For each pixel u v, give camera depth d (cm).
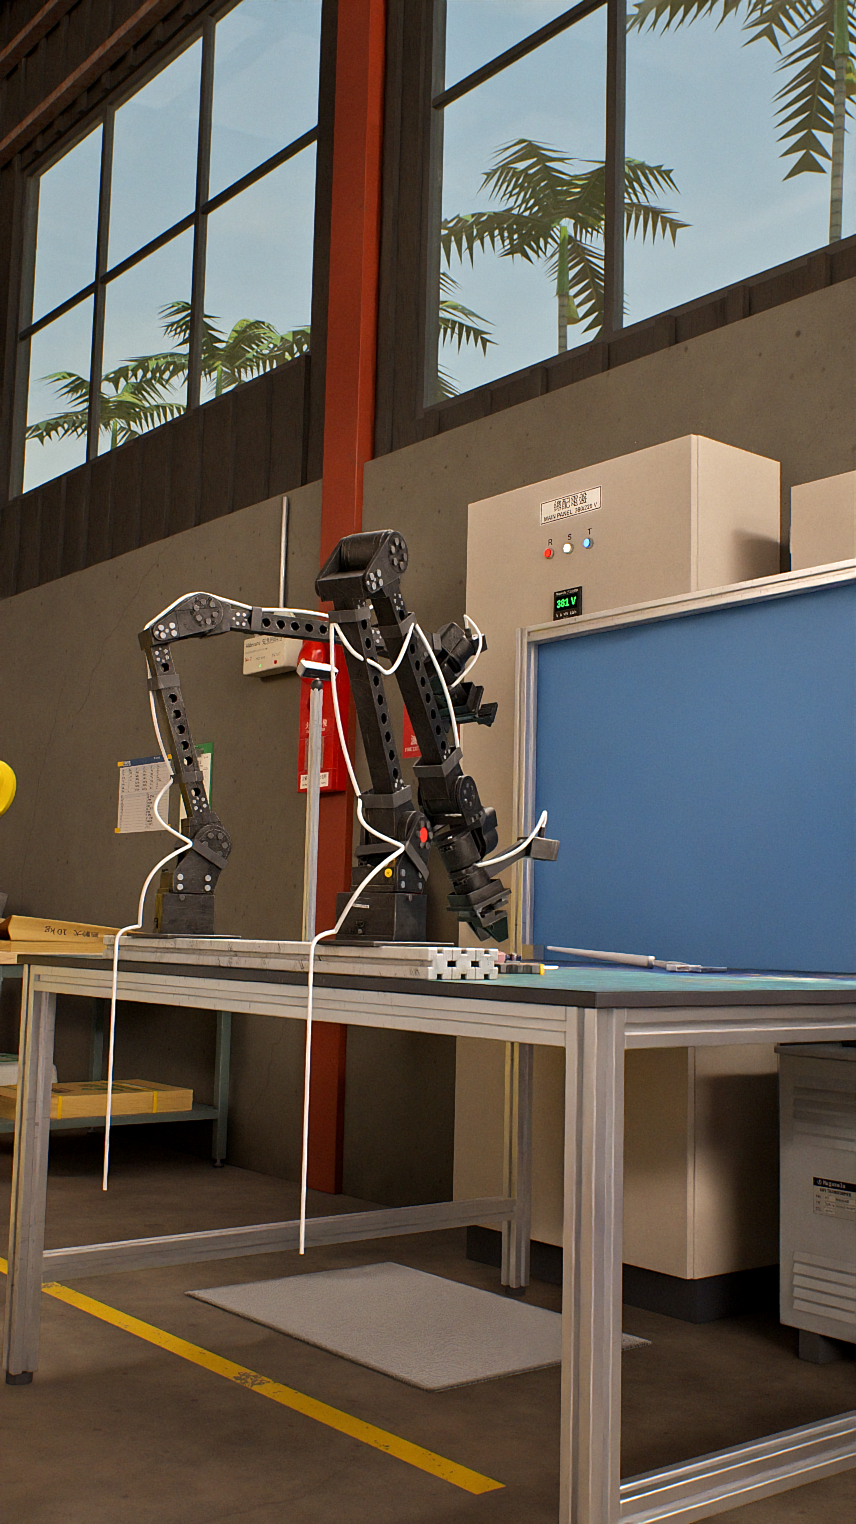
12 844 702.2
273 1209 451.0
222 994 231.1
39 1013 281.4
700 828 326.2
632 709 345.0
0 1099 495.1
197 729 577.4
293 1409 264.2
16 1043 679.7
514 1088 356.1
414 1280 361.5
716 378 386.1
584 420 423.3
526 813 365.4
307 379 543.4
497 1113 378.8
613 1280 166.7
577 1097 169.3
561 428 430.5
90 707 651.0
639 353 414.3
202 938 246.2
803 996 189.7
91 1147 566.3
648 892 336.3
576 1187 168.2
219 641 570.2
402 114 513.3
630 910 340.0
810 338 363.6
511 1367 291.1
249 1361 292.7
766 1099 347.4
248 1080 528.0
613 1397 165.5
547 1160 363.4
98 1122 498.7
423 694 218.1
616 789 346.8
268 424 561.6
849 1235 296.8
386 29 525.5
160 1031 579.2
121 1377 280.4
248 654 537.0
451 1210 340.0
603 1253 166.0
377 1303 338.4
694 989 181.3
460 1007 185.9
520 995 176.2
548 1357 298.6
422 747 222.6
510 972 229.6
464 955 195.7
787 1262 307.7
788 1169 309.5
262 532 552.9
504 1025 179.8
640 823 340.0
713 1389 282.1
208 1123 546.1
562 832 359.4
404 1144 457.4
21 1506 217.4
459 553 461.8
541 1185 364.3
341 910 208.1
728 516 353.5
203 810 253.7
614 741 348.6
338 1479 231.2
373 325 512.9
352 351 511.9
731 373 382.3
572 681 361.3
